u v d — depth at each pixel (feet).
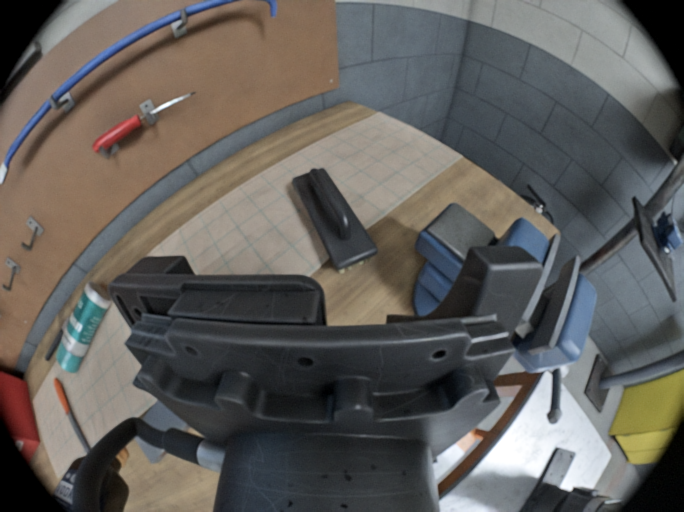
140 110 0.879
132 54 0.586
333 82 1.759
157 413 0.687
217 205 1.371
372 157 1.542
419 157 1.541
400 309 1.009
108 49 0.388
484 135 3.378
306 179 1.259
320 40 1.347
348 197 1.349
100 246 1.173
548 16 1.018
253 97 1.405
